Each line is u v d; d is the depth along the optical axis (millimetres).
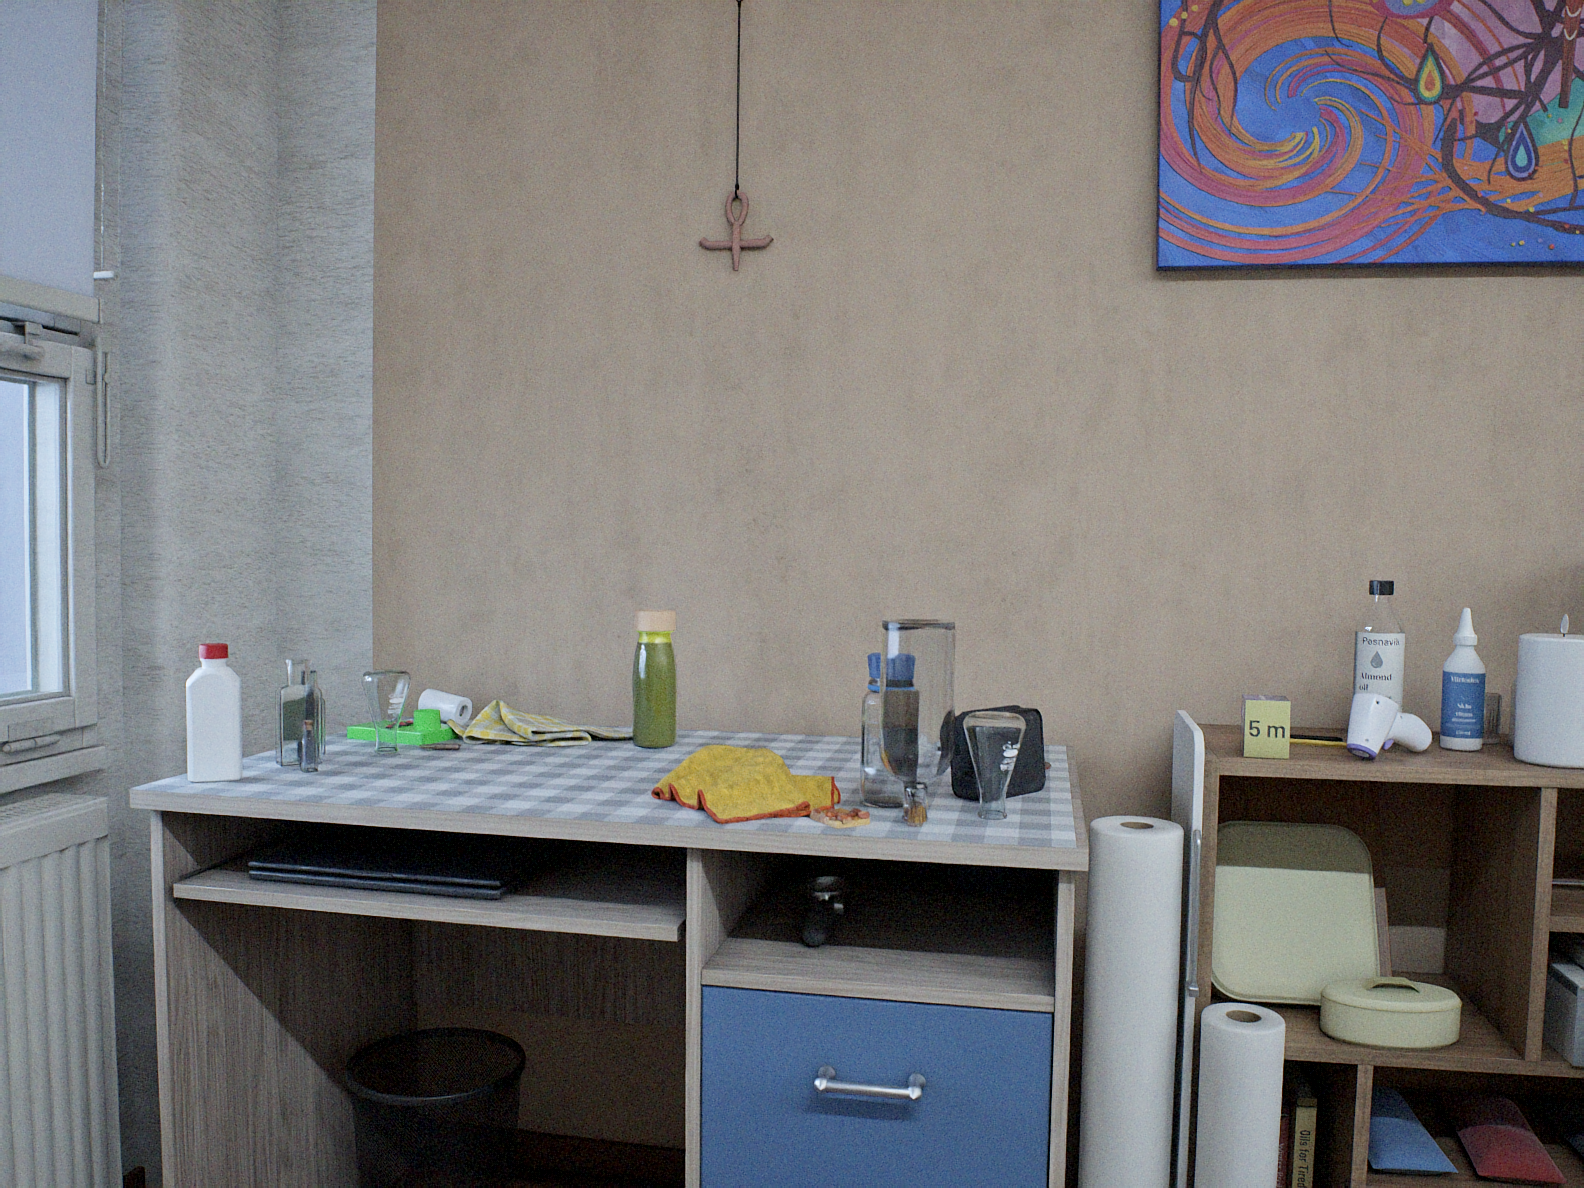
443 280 2075
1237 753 1590
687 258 1992
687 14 1974
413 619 2112
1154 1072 1520
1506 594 1775
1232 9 1778
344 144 2101
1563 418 1750
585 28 2008
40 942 1572
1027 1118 1297
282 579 2158
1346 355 1805
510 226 2048
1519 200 1714
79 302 1678
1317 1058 1534
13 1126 1535
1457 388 1777
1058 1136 1289
